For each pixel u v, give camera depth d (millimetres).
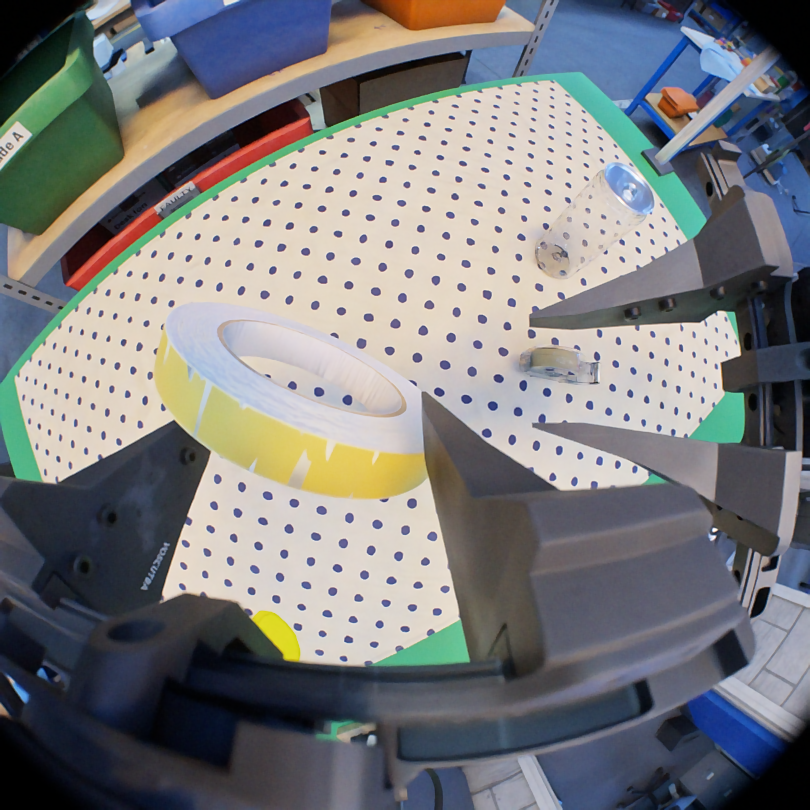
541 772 978
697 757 1295
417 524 391
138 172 375
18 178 223
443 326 405
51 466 361
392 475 102
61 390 369
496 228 417
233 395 80
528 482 61
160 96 372
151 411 379
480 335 407
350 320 399
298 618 375
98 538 60
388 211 409
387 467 99
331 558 383
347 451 89
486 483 62
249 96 379
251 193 401
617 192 243
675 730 1164
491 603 52
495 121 430
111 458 73
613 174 244
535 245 419
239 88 379
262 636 50
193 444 100
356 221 406
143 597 72
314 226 403
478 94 433
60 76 146
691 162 1530
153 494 81
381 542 387
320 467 89
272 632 370
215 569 373
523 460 401
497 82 439
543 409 406
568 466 404
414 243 409
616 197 240
